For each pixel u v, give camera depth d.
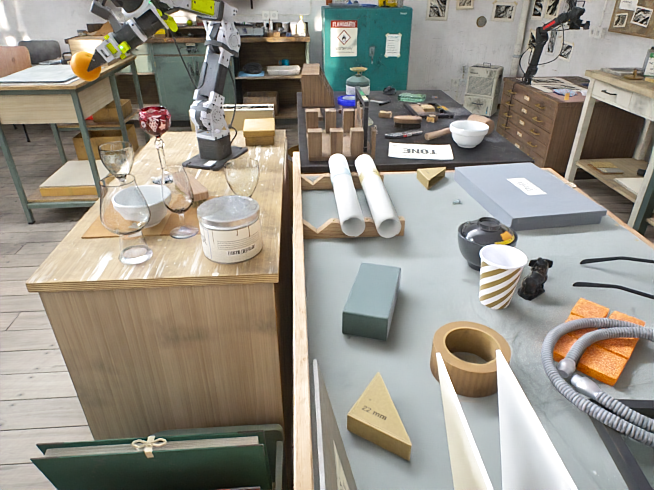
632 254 0.995
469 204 1.215
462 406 0.642
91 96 2.979
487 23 5.311
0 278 2.528
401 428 0.576
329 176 1.283
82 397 1.074
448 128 1.712
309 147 1.480
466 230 0.913
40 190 3.059
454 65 5.512
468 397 0.656
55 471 0.895
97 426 1.123
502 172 1.310
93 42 3.161
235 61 4.922
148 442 0.878
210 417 1.136
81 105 2.837
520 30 5.280
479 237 0.887
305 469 0.484
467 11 5.234
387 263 0.964
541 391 0.666
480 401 0.650
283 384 1.217
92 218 1.146
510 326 0.790
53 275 0.926
